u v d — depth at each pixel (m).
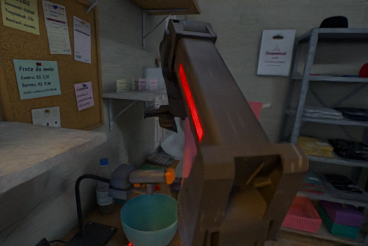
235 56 1.795
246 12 1.693
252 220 0.184
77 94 0.659
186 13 1.067
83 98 0.687
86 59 0.682
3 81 0.441
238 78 1.833
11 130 0.393
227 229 0.177
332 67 1.637
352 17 1.529
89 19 0.677
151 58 1.212
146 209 0.710
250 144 0.163
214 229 0.175
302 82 1.397
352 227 1.570
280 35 1.630
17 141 0.336
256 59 1.759
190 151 0.783
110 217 0.761
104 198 0.749
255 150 0.154
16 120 0.483
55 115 0.585
